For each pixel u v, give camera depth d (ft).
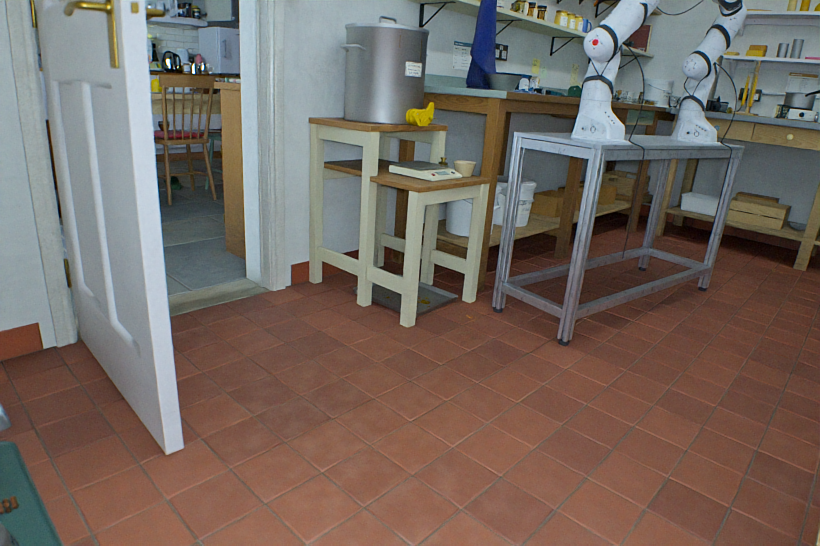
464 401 5.180
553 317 7.311
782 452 4.633
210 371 5.380
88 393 4.849
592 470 4.317
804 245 10.312
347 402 5.030
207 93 12.456
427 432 4.668
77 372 5.156
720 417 5.147
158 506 3.618
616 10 5.828
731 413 5.225
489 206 7.616
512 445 4.564
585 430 4.834
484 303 7.633
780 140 10.241
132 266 3.732
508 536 3.592
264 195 7.150
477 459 4.359
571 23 10.242
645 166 11.917
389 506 3.797
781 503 3.997
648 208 14.319
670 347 6.624
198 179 15.257
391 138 8.462
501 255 7.081
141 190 3.386
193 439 4.343
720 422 5.061
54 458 3.969
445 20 8.582
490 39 7.136
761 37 11.661
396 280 6.704
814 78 11.119
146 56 3.166
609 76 6.124
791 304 8.447
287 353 5.854
